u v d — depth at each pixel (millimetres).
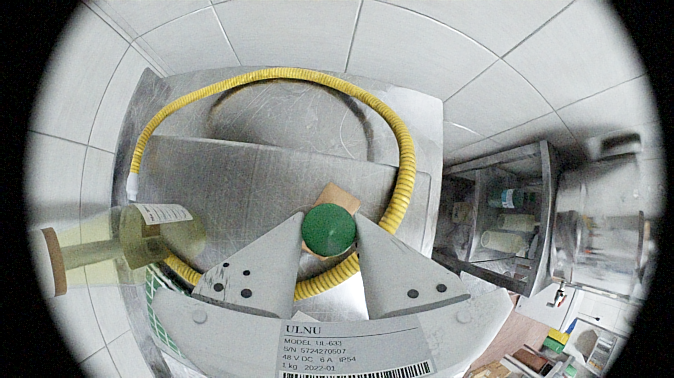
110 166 153
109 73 88
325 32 221
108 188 151
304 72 254
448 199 1049
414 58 247
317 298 171
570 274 168
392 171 189
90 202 99
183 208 136
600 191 115
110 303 97
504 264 604
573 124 176
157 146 159
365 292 84
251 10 163
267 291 62
